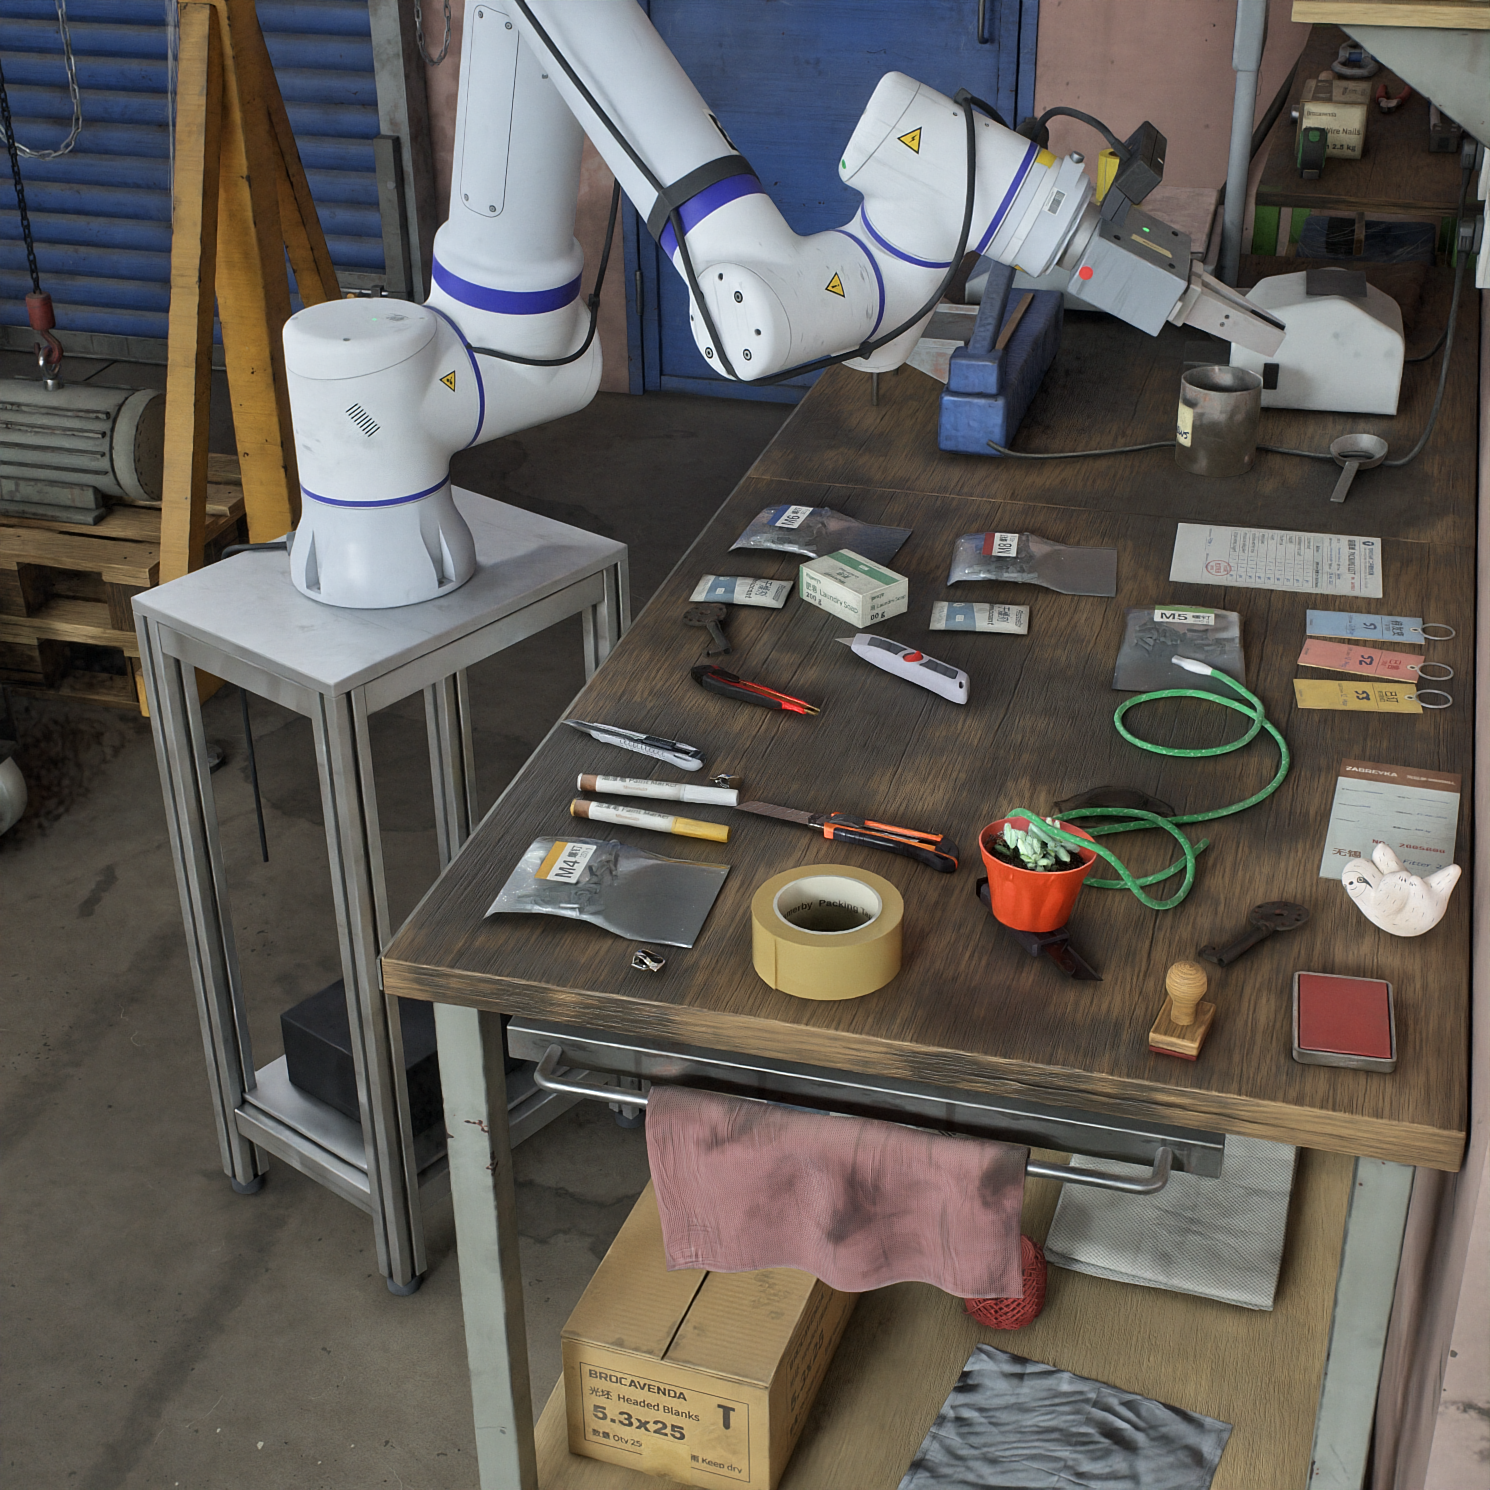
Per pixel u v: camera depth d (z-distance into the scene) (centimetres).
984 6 453.0
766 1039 163.0
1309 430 263.4
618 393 522.7
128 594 374.7
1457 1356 146.4
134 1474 236.2
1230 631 212.7
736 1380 197.2
